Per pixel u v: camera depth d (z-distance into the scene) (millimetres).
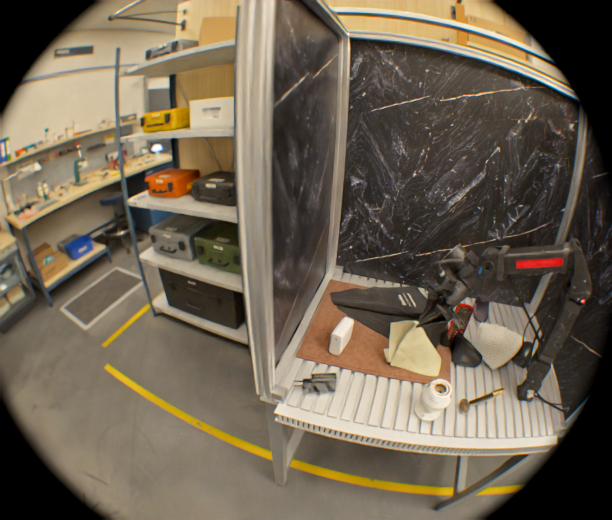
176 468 1100
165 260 1845
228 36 1122
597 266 472
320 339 799
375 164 881
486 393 591
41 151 2091
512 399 553
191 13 1405
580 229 586
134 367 1665
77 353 1664
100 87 2560
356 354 749
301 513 942
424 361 675
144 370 1658
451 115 715
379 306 892
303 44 467
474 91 646
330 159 845
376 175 897
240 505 965
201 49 1037
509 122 642
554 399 507
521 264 496
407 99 744
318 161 726
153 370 1670
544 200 695
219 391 1592
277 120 449
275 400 624
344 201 977
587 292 357
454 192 825
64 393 1329
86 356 1661
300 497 1024
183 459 1157
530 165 671
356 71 753
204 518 868
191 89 1717
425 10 992
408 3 1004
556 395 510
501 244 832
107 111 2828
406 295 974
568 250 394
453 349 762
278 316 660
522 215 756
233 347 1921
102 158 2998
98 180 2516
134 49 2756
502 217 791
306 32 464
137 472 1019
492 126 675
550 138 593
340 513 934
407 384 654
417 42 615
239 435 1338
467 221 849
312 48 515
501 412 525
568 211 642
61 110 2164
